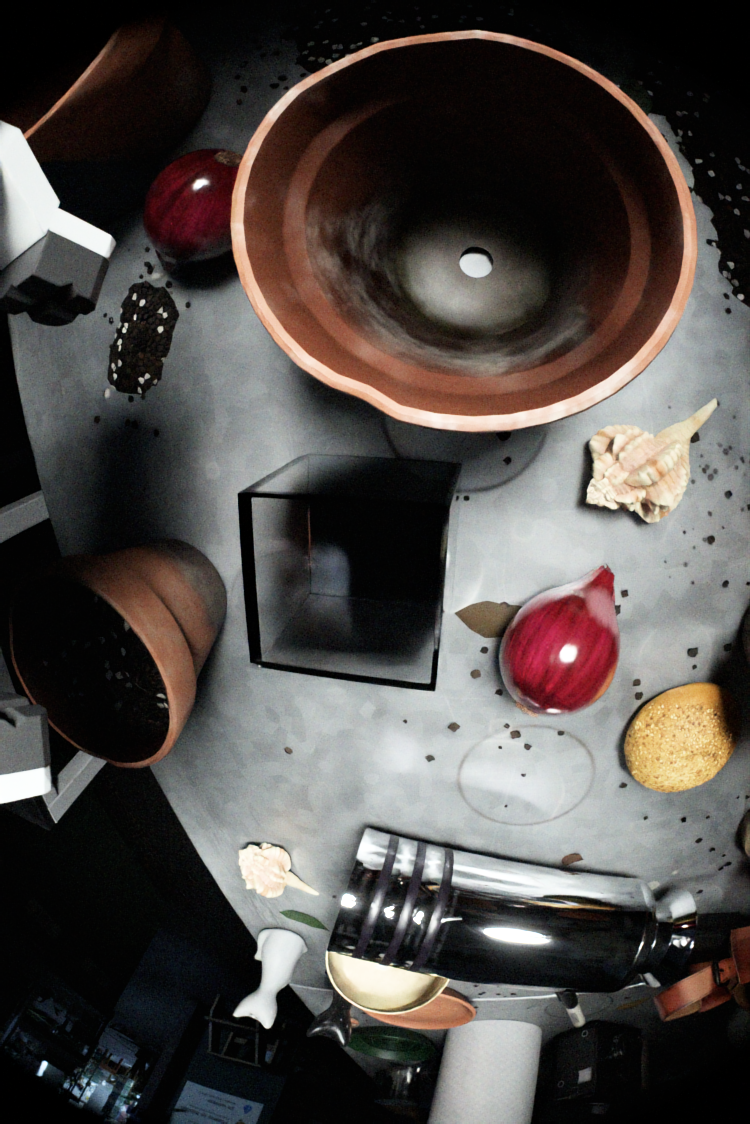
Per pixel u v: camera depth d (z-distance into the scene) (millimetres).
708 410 220
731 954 313
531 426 138
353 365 153
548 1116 771
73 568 215
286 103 111
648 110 165
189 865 1958
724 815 311
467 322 230
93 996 1410
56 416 297
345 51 180
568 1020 470
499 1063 422
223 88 200
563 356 152
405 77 116
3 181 55
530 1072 414
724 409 222
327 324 159
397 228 210
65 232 69
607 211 141
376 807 361
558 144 133
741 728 283
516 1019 480
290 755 357
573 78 96
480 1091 387
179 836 1881
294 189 143
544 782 325
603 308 150
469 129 146
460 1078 415
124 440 294
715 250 191
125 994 3281
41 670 260
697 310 207
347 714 333
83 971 1444
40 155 142
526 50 92
